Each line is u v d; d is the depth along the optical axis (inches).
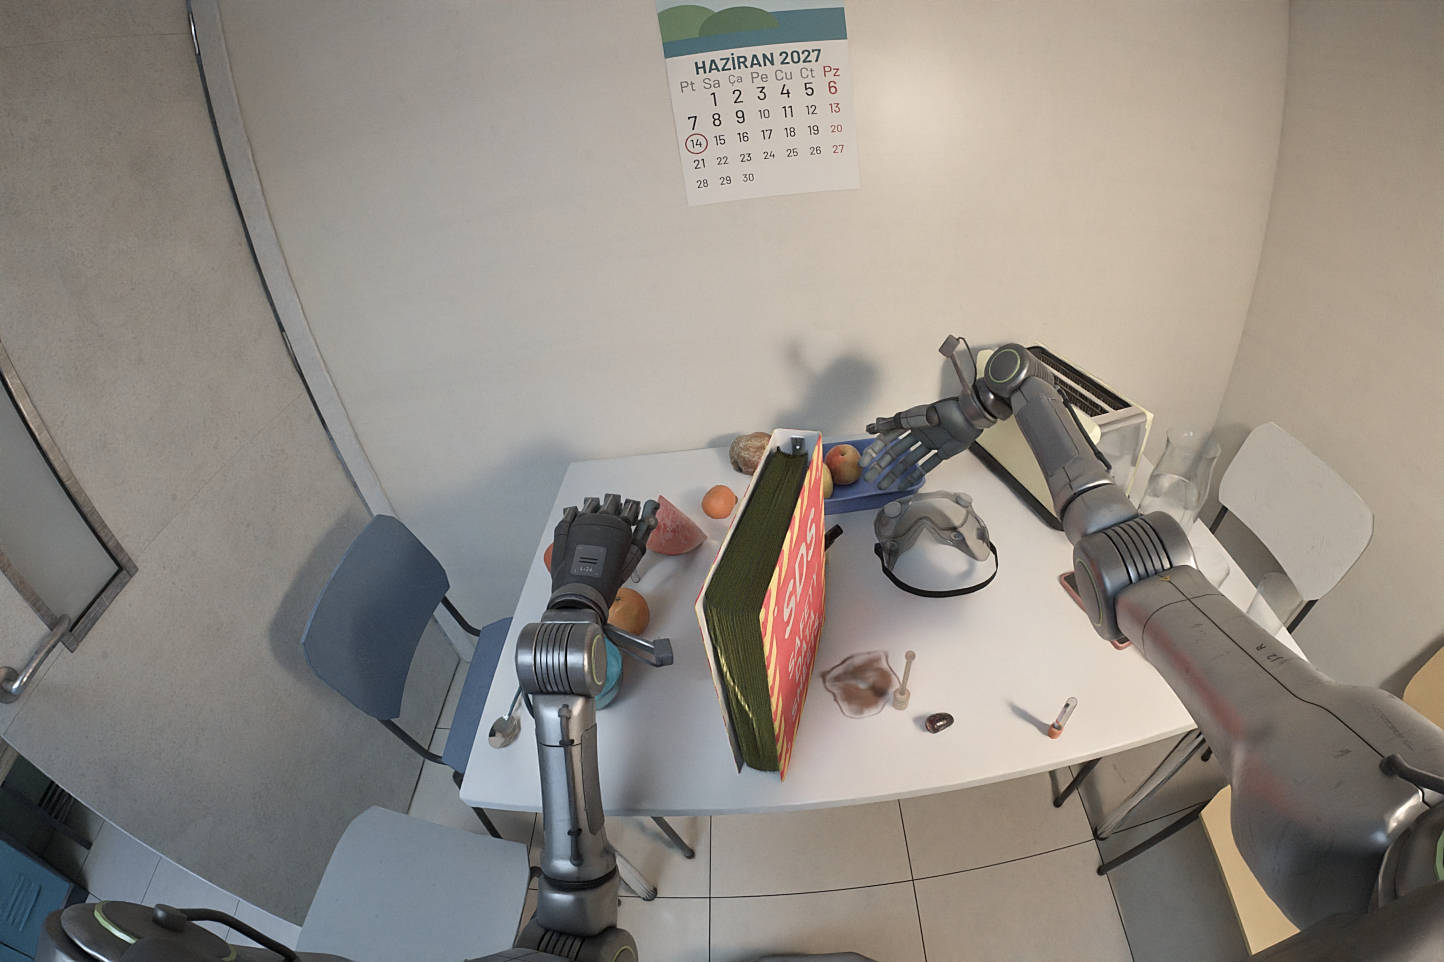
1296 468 33.64
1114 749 21.96
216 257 31.34
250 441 35.90
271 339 38.36
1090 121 32.06
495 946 24.93
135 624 23.18
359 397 44.08
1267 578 40.10
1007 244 38.01
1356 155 23.32
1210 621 12.17
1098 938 32.30
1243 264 37.35
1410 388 23.29
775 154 34.53
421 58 28.93
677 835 42.10
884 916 38.22
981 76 30.94
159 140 23.65
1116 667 25.27
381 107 30.53
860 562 34.36
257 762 31.00
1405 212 20.61
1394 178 20.65
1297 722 7.30
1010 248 38.18
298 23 25.60
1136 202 35.31
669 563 36.06
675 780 23.91
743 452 42.23
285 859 30.34
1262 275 37.02
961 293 40.39
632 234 37.63
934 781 22.38
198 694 27.23
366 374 42.84
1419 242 20.12
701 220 37.22
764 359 43.56
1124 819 36.25
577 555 24.13
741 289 40.26
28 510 16.68
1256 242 36.03
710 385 44.77
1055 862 38.97
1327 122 24.89
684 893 41.73
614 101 32.13
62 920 3.03
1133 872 36.07
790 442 24.82
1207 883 32.78
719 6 28.60
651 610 32.90
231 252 32.89
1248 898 20.40
